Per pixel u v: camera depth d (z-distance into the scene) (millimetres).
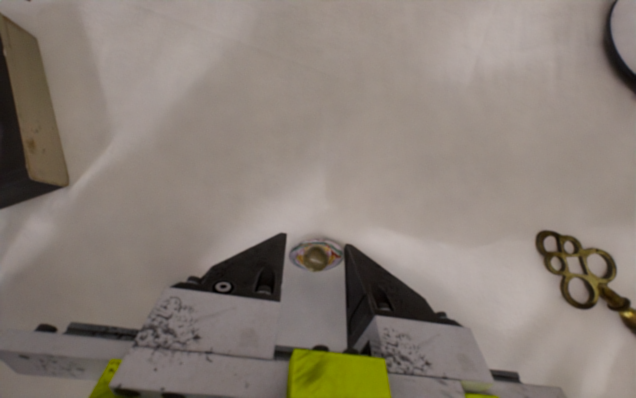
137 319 176
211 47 205
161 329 82
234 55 203
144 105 198
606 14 206
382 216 184
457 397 86
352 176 189
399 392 83
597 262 179
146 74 202
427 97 197
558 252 175
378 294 124
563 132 192
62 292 179
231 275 110
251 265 120
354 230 183
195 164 191
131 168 191
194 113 197
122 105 198
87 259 182
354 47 204
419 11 208
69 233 185
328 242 152
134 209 187
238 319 90
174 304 89
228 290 100
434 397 84
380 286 127
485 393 100
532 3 208
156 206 187
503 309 175
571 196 185
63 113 198
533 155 190
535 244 181
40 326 85
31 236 184
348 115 196
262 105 197
